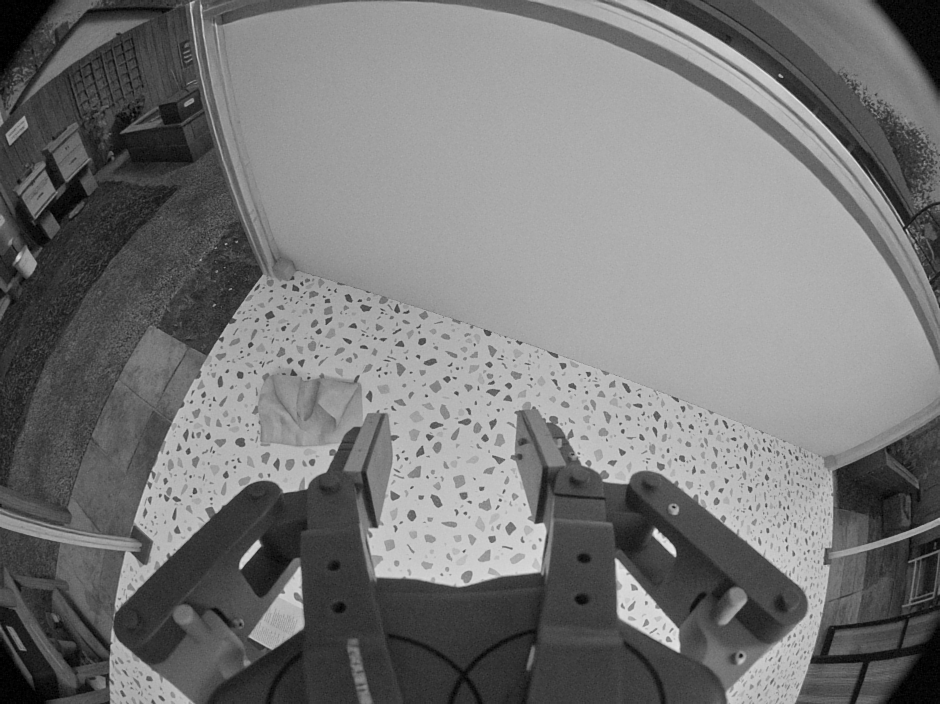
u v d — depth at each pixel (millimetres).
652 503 68
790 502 611
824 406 521
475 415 629
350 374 630
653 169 330
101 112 1708
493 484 573
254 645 362
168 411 1274
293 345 640
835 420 538
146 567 367
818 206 243
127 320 1439
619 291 516
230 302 1613
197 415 536
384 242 581
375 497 92
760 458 666
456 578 487
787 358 473
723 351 534
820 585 476
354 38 272
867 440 528
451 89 321
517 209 450
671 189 341
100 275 1542
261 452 532
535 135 348
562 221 444
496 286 599
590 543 54
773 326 434
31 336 1156
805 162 213
